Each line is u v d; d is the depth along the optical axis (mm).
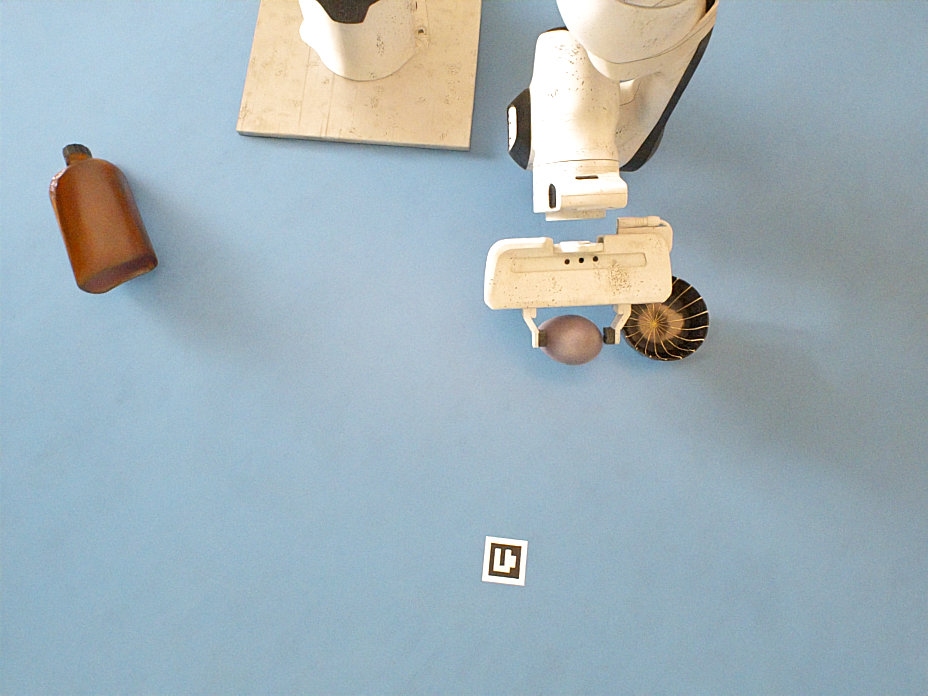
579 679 570
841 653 577
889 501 611
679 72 452
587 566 595
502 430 628
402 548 599
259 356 646
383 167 702
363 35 655
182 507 607
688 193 695
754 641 579
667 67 434
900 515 608
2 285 664
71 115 717
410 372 642
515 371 643
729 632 581
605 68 428
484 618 583
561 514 607
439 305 661
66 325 653
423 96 712
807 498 612
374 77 713
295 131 700
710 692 568
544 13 755
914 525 606
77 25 748
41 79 729
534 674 571
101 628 580
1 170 699
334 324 655
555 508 609
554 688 568
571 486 614
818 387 640
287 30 734
